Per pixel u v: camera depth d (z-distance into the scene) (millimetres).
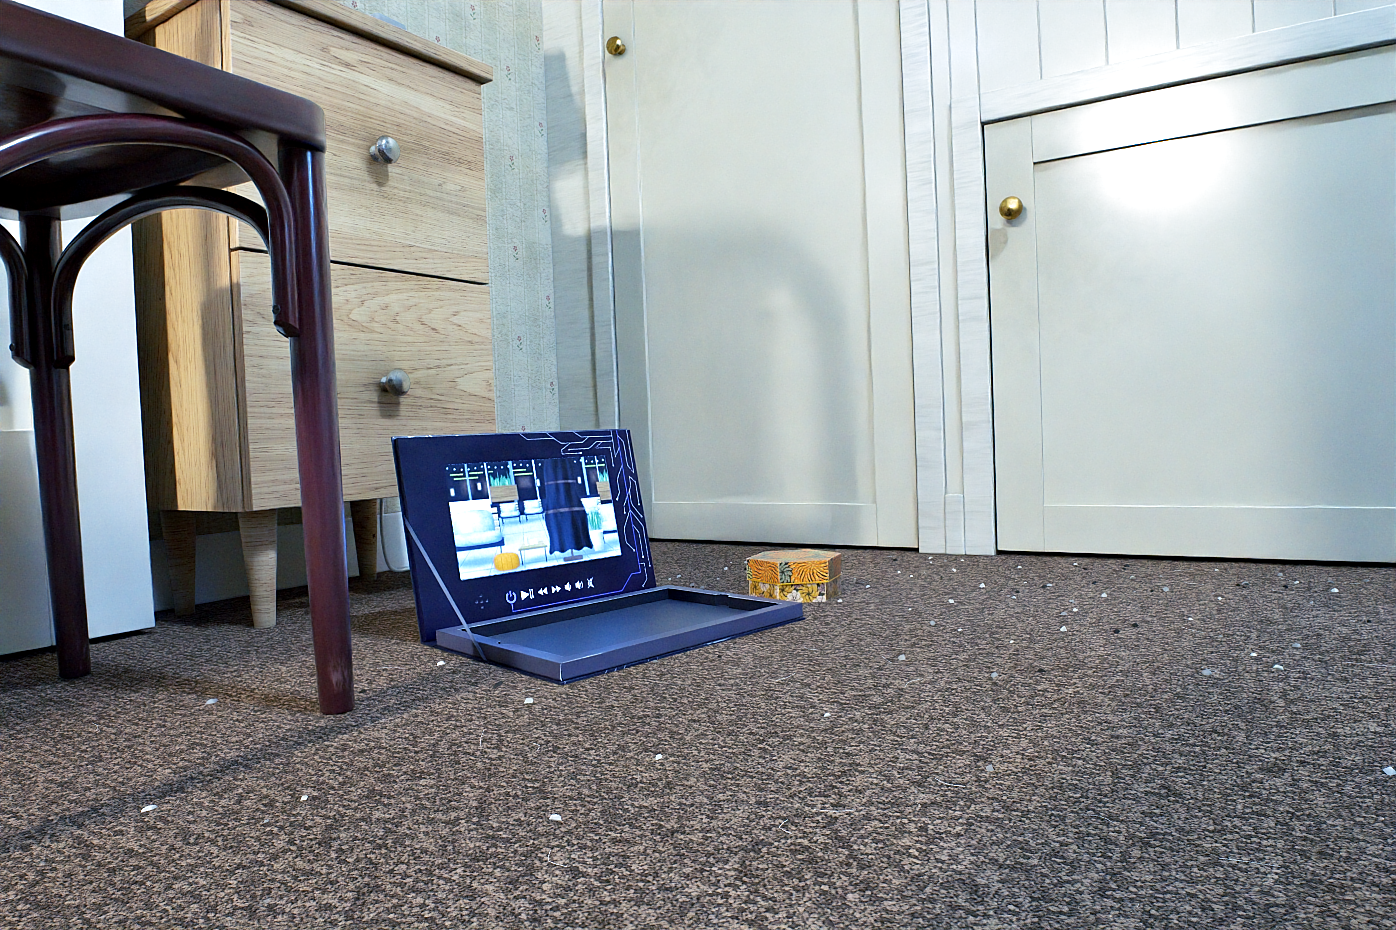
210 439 1017
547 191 1840
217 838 474
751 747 589
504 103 1739
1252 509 1194
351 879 425
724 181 1623
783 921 376
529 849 452
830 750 577
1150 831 440
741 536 1636
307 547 686
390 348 1135
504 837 467
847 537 1523
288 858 449
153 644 972
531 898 403
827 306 1527
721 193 1628
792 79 1537
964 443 1397
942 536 1424
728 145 1614
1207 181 1207
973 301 1376
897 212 1442
